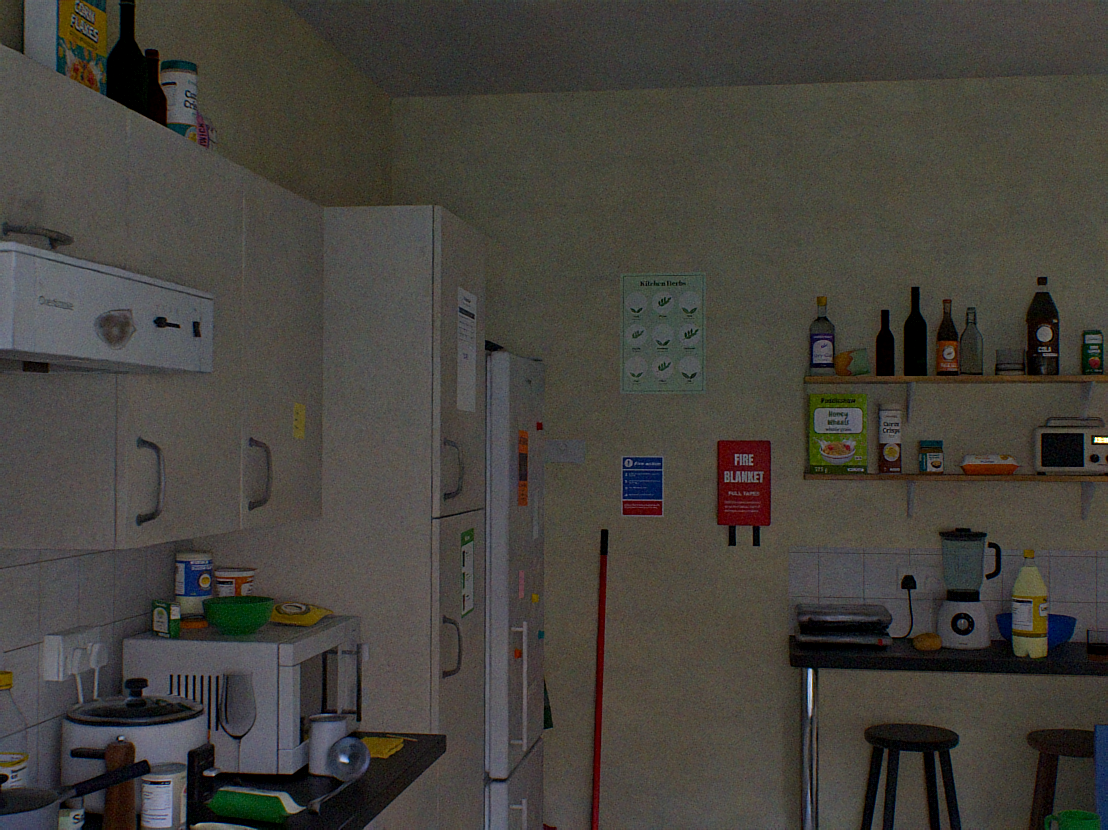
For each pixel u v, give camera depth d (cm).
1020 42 433.1
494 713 373.7
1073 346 469.2
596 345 493.5
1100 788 312.7
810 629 451.1
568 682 492.5
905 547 476.1
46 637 264.7
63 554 272.0
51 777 267.5
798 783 479.8
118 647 294.7
